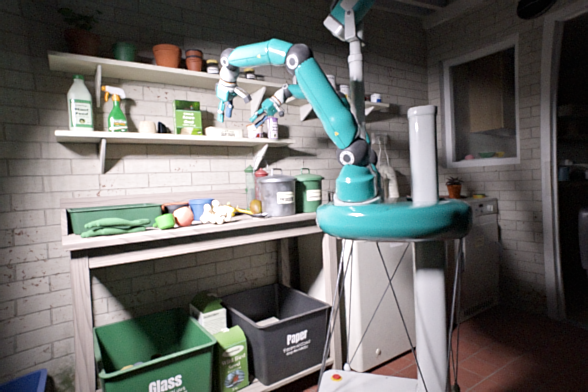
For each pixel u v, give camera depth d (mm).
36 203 1523
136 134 1566
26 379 1484
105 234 1211
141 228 1304
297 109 2310
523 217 2534
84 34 1479
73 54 1430
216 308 1694
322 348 1727
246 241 1490
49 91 1549
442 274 1141
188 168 1898
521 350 2020
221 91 1269
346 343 1865
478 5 2709
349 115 1035
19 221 1492
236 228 1426
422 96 3068
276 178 1594
